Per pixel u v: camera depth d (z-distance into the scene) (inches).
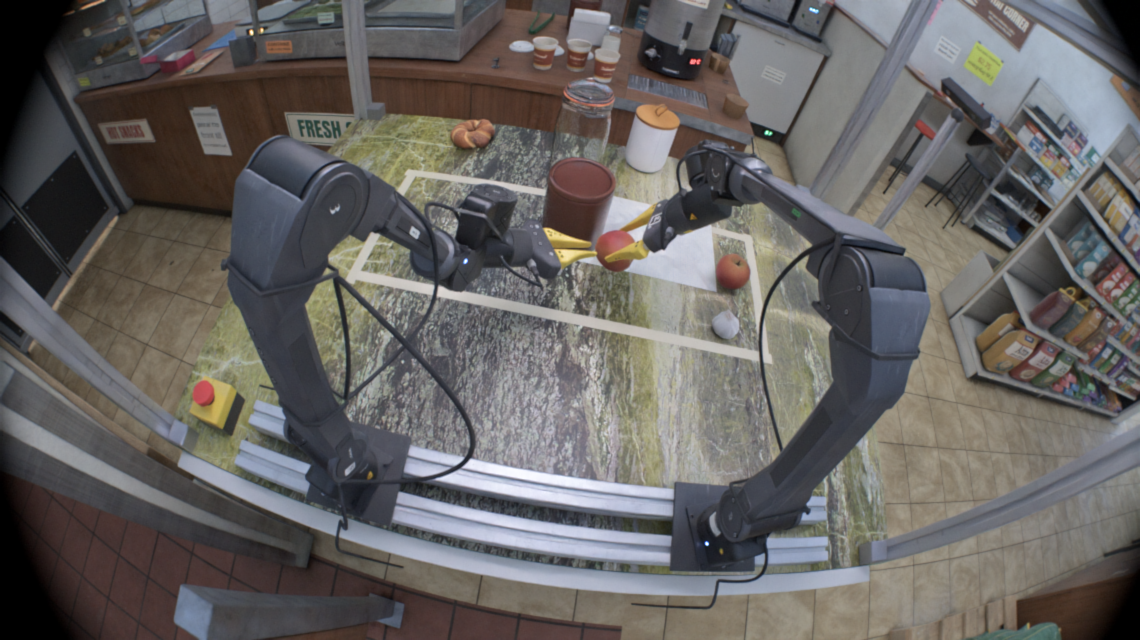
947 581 53.24
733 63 100.46
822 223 12.11
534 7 94.62
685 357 29.90
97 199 55.90
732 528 17.33
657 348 29.92
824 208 13.90
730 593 21.56
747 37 93.26
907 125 64.12
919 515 60.70
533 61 47.44
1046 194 106.96
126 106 44.16
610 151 41.65
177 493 21.18
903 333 11.03
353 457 16.27
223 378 22.64
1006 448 72.50
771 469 15.98
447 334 27.80
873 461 27.58
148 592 32.17
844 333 11.53
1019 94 90.40
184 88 43.88
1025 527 60.49
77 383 43.34
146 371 50.09
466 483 21.45
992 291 78.95
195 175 60.32
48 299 45.43
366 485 19.53
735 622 48.86
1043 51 72.71
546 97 48.07
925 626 43.63
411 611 43.86
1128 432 7.86
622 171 40.08
